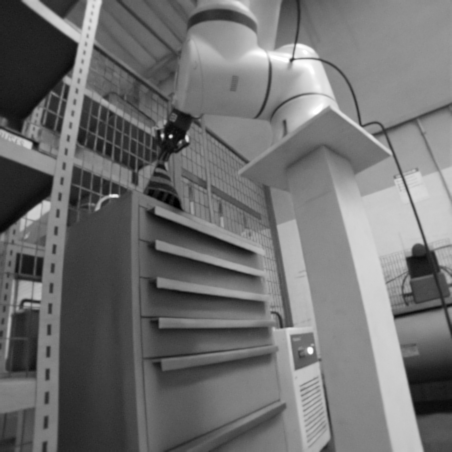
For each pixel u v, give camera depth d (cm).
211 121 372.9
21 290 561.7
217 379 82.5
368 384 42.8
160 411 63.3
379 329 46.3
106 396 64.7
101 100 150.5
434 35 240.7
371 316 46.0
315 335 242.4
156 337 69.3
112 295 71.3
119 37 397.4
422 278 174.9
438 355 150.0
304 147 56.6
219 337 89.1
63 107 151.3
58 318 52.2
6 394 41.7
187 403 70.5
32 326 107.0
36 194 71.2
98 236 80.7
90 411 66.7
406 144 235.9
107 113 145.9
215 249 101.1
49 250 54.6
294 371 128.8
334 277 50.6
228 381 86.2
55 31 74.0
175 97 87.9
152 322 69.8
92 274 78.2
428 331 156.4
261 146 319.8
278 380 110.5
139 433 57.1
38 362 46.8
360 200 58.5
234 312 99.6
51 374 48.0
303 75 61.9
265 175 64.8
